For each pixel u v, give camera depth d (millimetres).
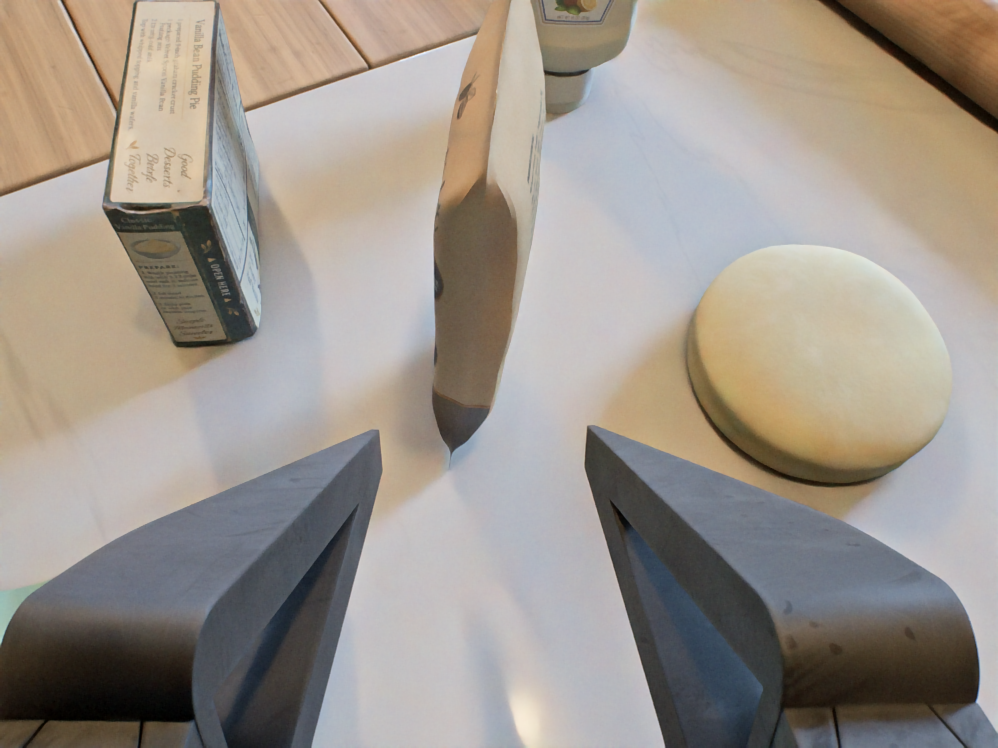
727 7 455
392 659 260
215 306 292
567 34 356
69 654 69
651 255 355
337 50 413
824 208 377
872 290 312
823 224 372
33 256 334
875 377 291
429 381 314
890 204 382
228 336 311
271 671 106
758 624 73
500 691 257
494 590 273
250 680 105
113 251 337
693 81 419
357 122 387
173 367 310
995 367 336
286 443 297
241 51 408
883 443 281
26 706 69
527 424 307
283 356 316
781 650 69
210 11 288
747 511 95
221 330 307
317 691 109
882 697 69
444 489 291
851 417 283
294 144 376
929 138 408
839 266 319
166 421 298
